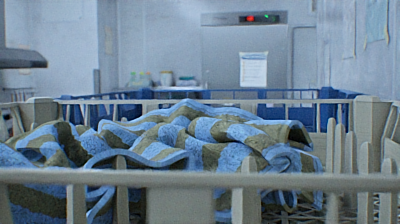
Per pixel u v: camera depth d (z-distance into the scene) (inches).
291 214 16.59
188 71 194.57
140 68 197.61
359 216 14.14
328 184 5.93
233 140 14.66
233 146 14.20
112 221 12.40
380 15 36.35
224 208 13.75
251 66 160.70
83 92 177.39
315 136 24.45
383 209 11.32
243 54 160.81
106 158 12.18
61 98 29.09
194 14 192.46
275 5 187.23
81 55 176.44
